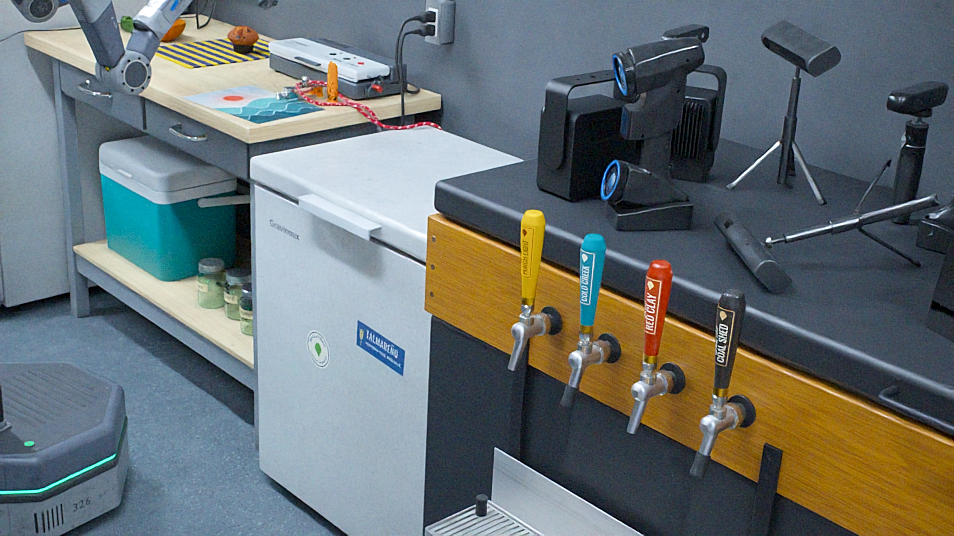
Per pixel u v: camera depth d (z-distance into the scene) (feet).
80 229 12.928
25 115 12.598
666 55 6.292
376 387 8.868
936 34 7.384
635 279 6.183
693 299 5.934
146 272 12.380
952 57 7.342
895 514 5.353
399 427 8.765
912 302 5.858
